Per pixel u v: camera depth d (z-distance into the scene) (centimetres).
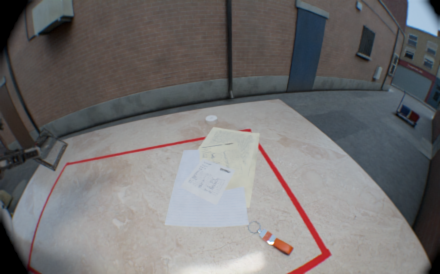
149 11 151.9
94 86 185.7
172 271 20.2
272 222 29.1
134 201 32.9
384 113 265.2
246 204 33.4
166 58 209.4
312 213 29.6
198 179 39.6
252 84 290.6
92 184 35.5
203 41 210.9
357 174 37.2
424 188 77.1
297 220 28.8
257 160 45.8
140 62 197.4
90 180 36.7
